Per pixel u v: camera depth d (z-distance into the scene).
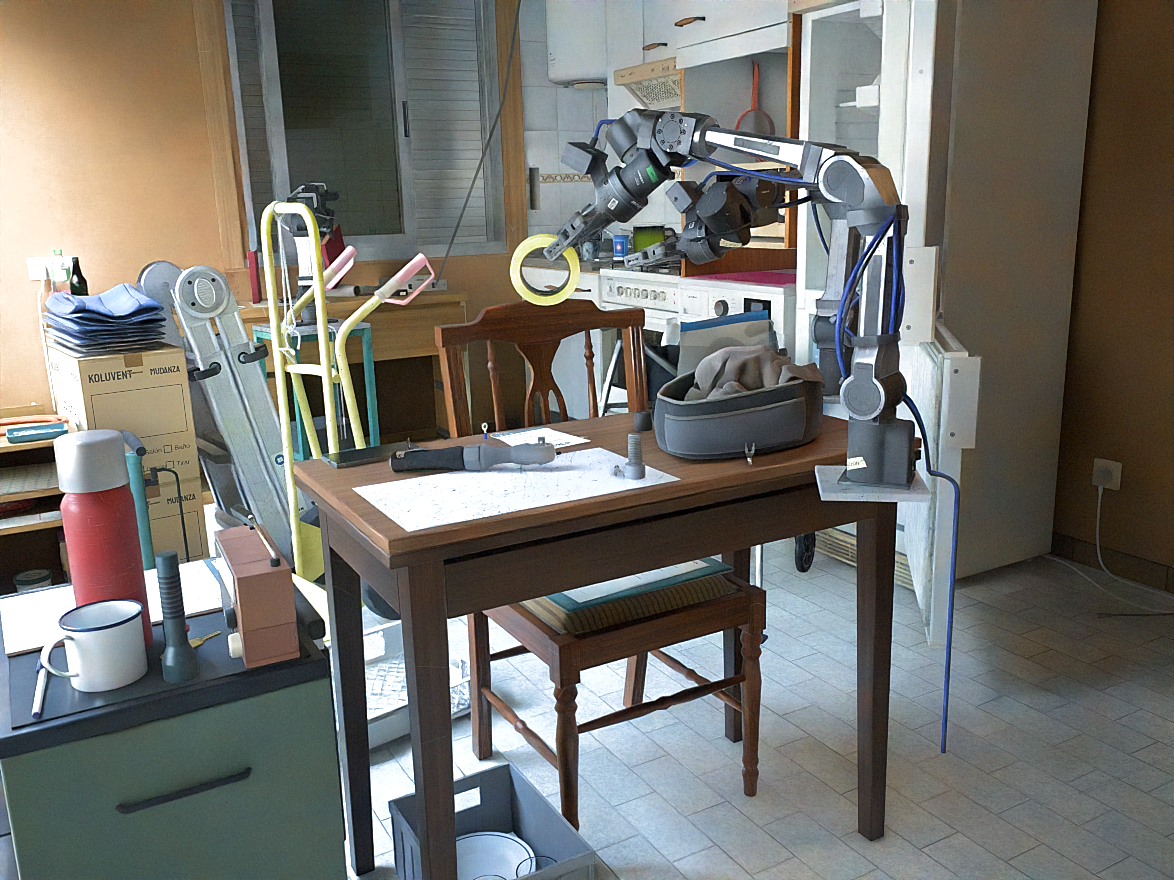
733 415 1.558
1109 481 3.052
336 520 1.457
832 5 2.927
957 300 2.766
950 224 2.698
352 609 1.684
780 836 1.883
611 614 1.783
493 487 1.471
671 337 3.416
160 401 2.909
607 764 2.133
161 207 4.165
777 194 1.757
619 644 1.760
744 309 3.452
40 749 1.103
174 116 4.126
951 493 2.274
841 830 1.896
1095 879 1.750
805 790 2.023
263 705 1.216
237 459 3.066
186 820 1.196
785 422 1.591
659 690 2.443
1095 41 2.913
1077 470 3.149
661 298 3.966
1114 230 2.939
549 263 4.666
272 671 1.216
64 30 3.889
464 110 4.878
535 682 2.500
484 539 1.321
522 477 1.519
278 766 1.240
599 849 1.859
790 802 1.985
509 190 4.885
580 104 4.999
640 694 2.336
